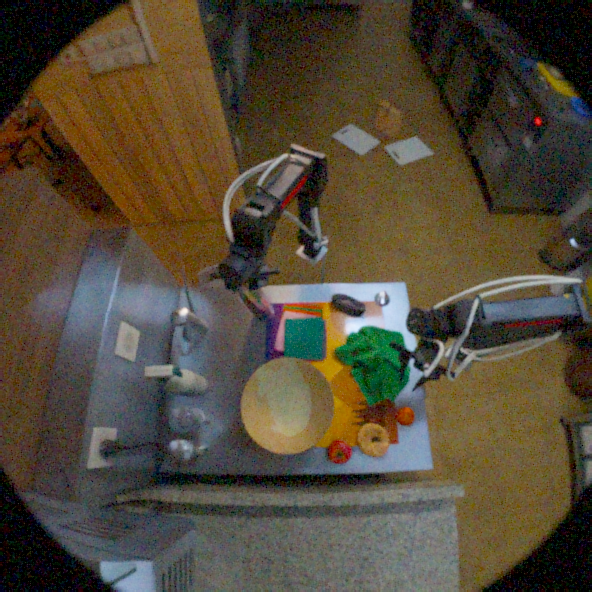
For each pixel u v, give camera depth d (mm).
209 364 944
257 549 732
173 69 1238
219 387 914
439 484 747
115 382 678
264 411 859
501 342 732
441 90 2908
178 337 854
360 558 716
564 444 1533
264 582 697
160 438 855
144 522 421
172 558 334
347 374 917
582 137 1462
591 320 522
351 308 967
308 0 3569
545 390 1671
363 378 909
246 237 580
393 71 3063
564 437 1550
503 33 1948
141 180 1856
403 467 808
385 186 2347
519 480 1478
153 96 1350
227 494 729
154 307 886
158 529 396
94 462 564
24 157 2485
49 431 554
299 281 2022
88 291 686
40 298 583
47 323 601
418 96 2857
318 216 879
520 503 1426
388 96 2856
